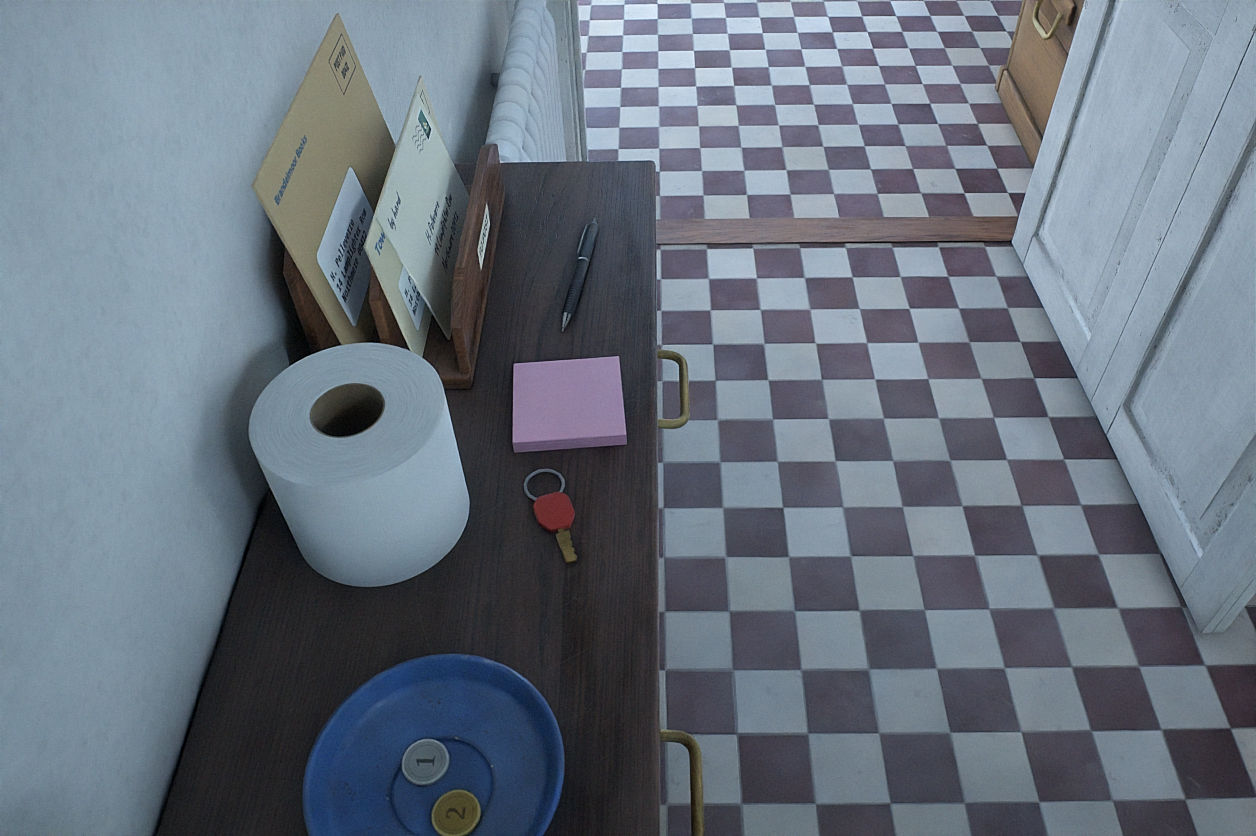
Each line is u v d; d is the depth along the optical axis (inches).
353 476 20.61
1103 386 67.98
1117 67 63.77
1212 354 55.01
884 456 67.63
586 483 25.28
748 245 83.92
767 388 72.33
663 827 50.93
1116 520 63.42
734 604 59.98
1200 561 56.97
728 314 77.98
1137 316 62.96
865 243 83.73
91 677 17.58
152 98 19.90
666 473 67.12
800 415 70.44
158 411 20.16
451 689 20.86
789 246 83.69
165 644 20.32
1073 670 56.32
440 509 22.82
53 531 16.52
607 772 20.10
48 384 16.42
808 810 51.31
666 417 70.63
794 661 57.25
